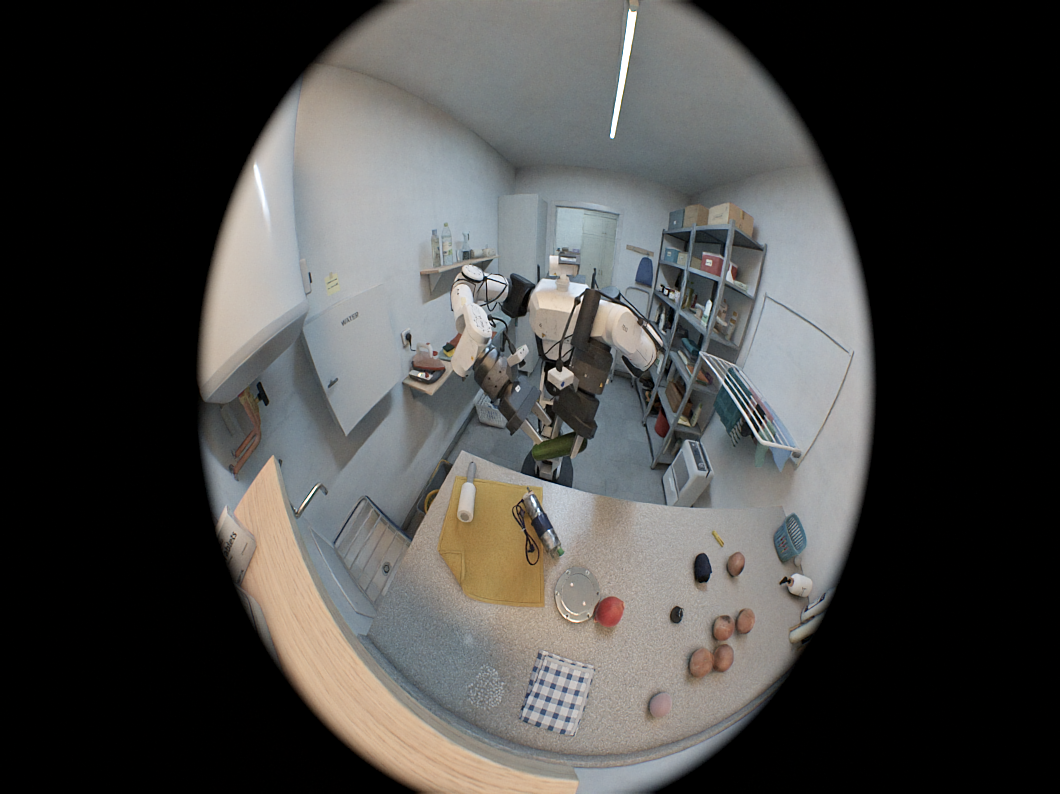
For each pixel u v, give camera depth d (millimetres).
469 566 444
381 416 961
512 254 2109
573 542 517
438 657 245
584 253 4459
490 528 538
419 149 717
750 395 660
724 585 303
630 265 2243
